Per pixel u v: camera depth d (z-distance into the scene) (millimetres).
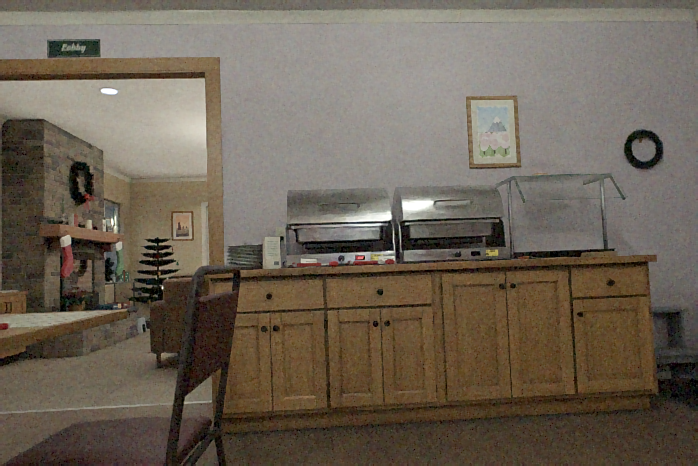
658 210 3698
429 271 2838
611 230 3667
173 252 8875
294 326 2763
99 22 3506
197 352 1156
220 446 1511
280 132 3554
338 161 3569
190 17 3534
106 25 3520
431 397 2778
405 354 2784
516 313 2835
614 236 3666
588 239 3652
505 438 2543
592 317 2865
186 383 1110
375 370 2767
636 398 2949
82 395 3791
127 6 3426
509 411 2897
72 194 6410
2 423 3139
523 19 3703
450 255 2981
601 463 2193
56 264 5969
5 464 1152
